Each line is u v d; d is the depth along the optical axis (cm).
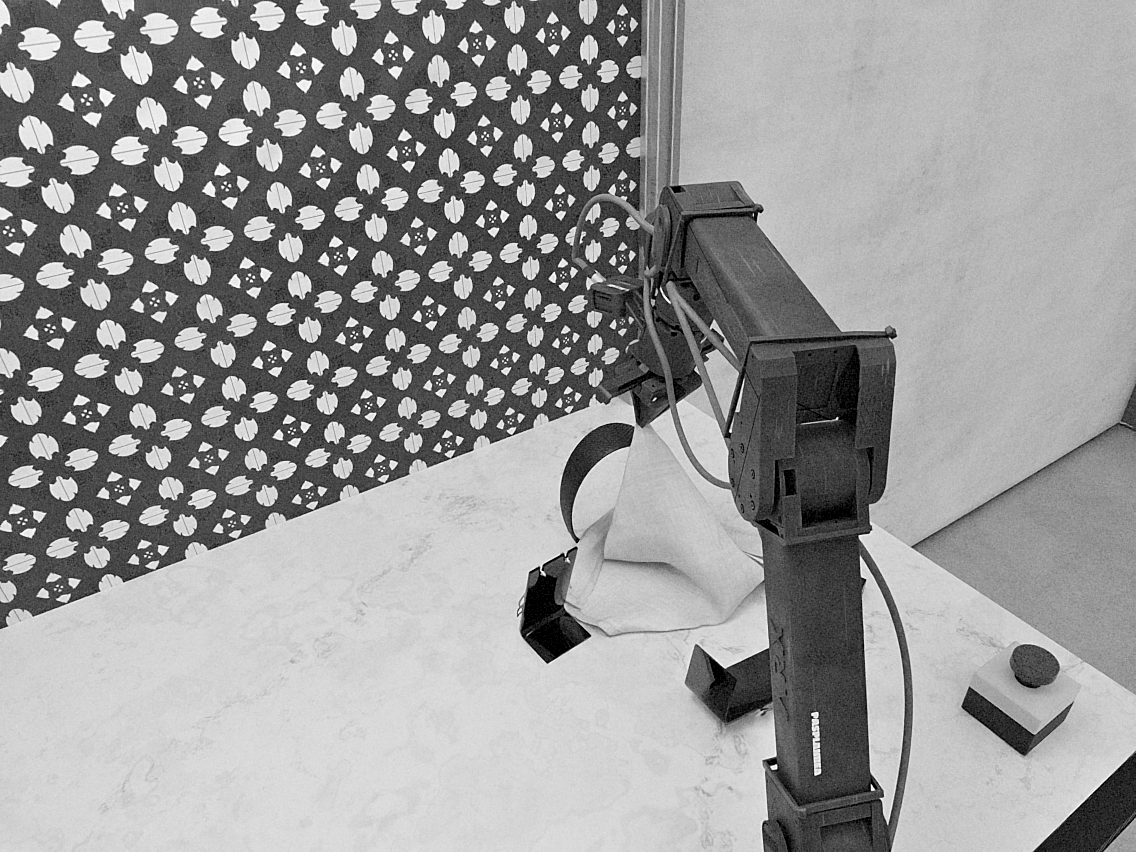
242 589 94.4
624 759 73.5
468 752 74.8
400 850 67.0
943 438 203.6
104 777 73.7
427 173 93.4
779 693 53.4
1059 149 171.1
